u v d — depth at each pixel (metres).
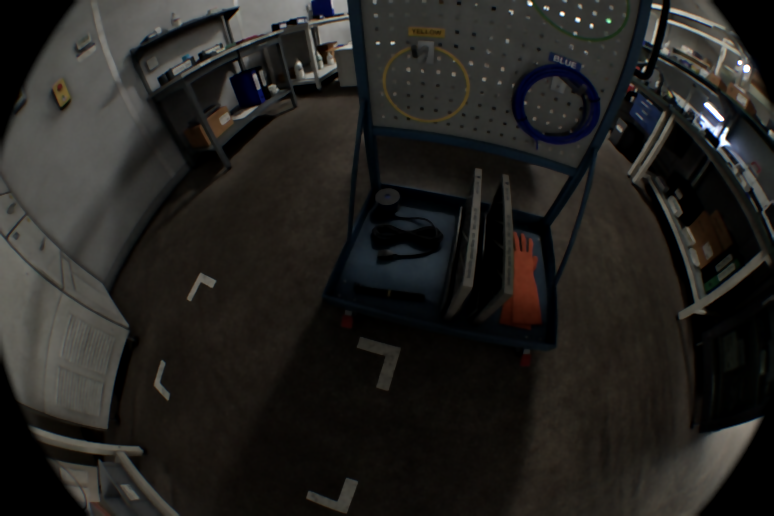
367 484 0.479
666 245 0.876
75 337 0.283
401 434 0.576
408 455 0.536
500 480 0.451
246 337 0.748
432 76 0.482
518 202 1.060
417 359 0.708
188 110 1.198
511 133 0.548
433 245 0.790
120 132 0.692
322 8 1.827
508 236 0.501
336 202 1.091
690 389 0.373
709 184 0.607
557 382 0.614
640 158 1.047
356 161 0.642
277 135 1.528
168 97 0.962
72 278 0.390
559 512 0.307
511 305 0.656
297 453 0.530
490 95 0.479
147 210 1.114
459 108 0.539
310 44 1.534
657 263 0.816
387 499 0.446
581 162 0.521
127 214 0.942
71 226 0.470
